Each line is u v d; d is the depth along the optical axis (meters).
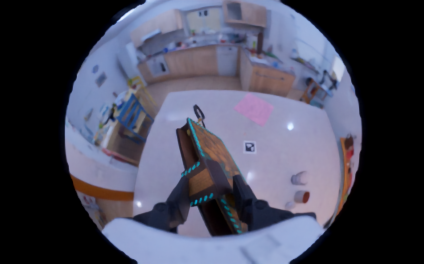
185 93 0.808
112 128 0.795
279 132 0.554
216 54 1.690
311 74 1.289
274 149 0.507
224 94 0.753
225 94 0.752
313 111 0.616
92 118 1.156
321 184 0.317
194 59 1.836
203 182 0.080
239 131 0.584
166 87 2.278
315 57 0.969
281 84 0.929
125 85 2.297
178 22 1.035
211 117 0.651
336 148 0.387
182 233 0.320
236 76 2.218
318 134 0.501
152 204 0.403
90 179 0.141
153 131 0.644
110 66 1.249
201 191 0.078
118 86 1.982
